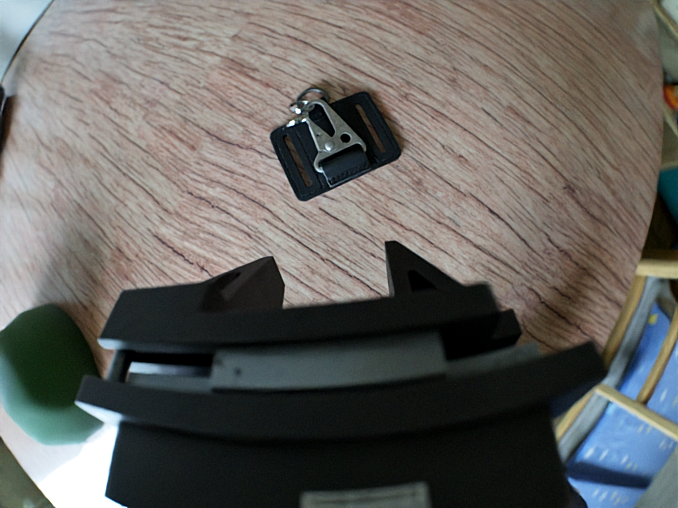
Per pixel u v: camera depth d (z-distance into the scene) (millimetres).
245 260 209
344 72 204
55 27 219
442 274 87
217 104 208
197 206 210
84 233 216
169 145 211
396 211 205
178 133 210
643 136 191
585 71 194
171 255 212
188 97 209
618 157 194
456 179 202
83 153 215
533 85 197
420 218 204
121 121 213
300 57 205
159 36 210
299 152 203
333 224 206
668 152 691
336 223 206
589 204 197
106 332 54
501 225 202
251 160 208
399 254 97
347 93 204
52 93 218
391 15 201
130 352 57
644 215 194
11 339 144
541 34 195
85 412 188
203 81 209
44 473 235
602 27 189
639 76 188
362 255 206
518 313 202
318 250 207
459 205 203
